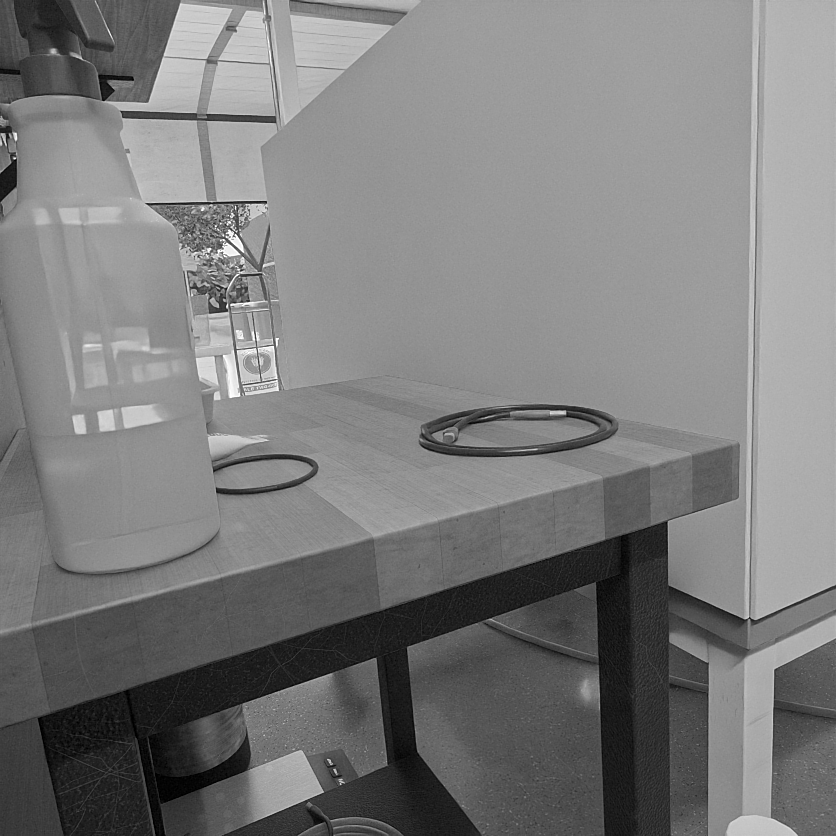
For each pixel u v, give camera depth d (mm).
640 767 522
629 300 636
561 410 634
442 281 947
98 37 284
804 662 1704
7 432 715
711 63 520
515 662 1814
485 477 439
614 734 535
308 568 338
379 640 407
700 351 573
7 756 438
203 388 773
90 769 332
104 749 334
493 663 1818
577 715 1574
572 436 531
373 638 405
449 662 1841
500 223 800
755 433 545
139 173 4605
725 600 593
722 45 509
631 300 634
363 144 1105
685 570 629
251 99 4647
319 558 340
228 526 386
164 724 354
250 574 325
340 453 540
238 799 1323
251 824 941
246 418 742
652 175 588
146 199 4657
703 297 561
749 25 488
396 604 365
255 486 465
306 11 3418
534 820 1280
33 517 436
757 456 547
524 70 716
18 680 285
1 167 1306
